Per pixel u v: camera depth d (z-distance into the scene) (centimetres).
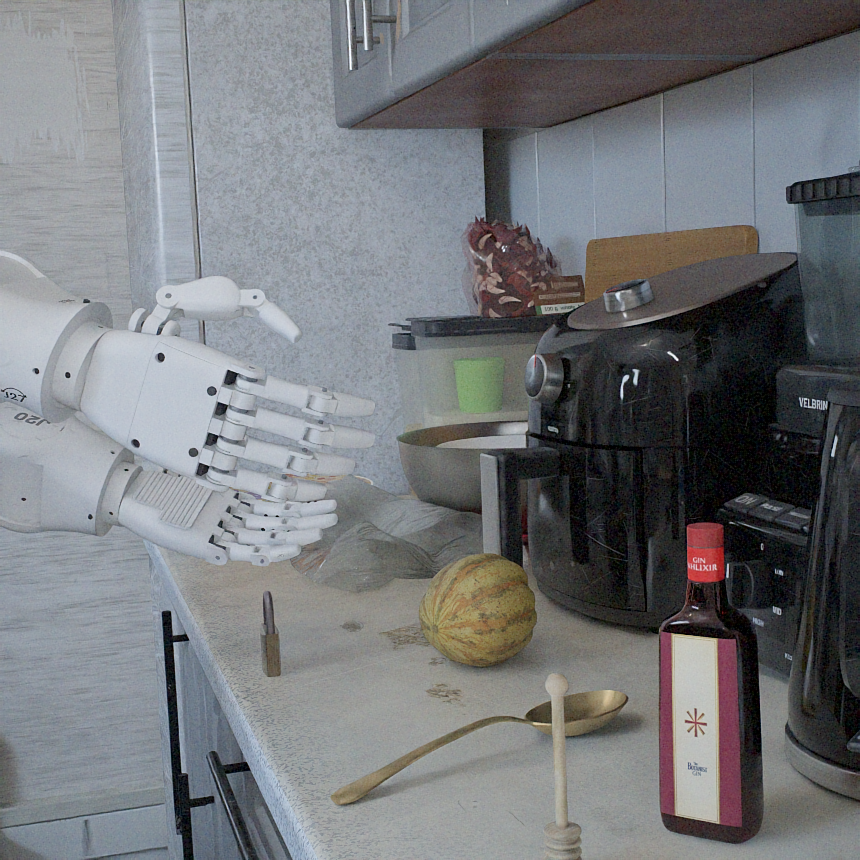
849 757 78.5
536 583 137.9
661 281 131.0
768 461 107.9
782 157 133.5
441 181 201.8
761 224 138.2
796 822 76.4
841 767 79.0
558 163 189.1
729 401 112.4
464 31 129.0
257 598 136.5
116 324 258.6
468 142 202.4
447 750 90.4
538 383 119.6
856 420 78.7
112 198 256.1
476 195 203.6
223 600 136.2
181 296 80.0
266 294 195.8
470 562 108.0
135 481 111.2
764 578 100.7
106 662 264.5
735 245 140.1
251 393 78.0
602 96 160.8
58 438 108.4
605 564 116.3
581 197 182.2
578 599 120.7
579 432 117.7
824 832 74.9
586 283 177.5
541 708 93.6
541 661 110.2
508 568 107.5
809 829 75.4
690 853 72.9
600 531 116.2
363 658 113.2
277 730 95.9
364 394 201.6
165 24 187.9
